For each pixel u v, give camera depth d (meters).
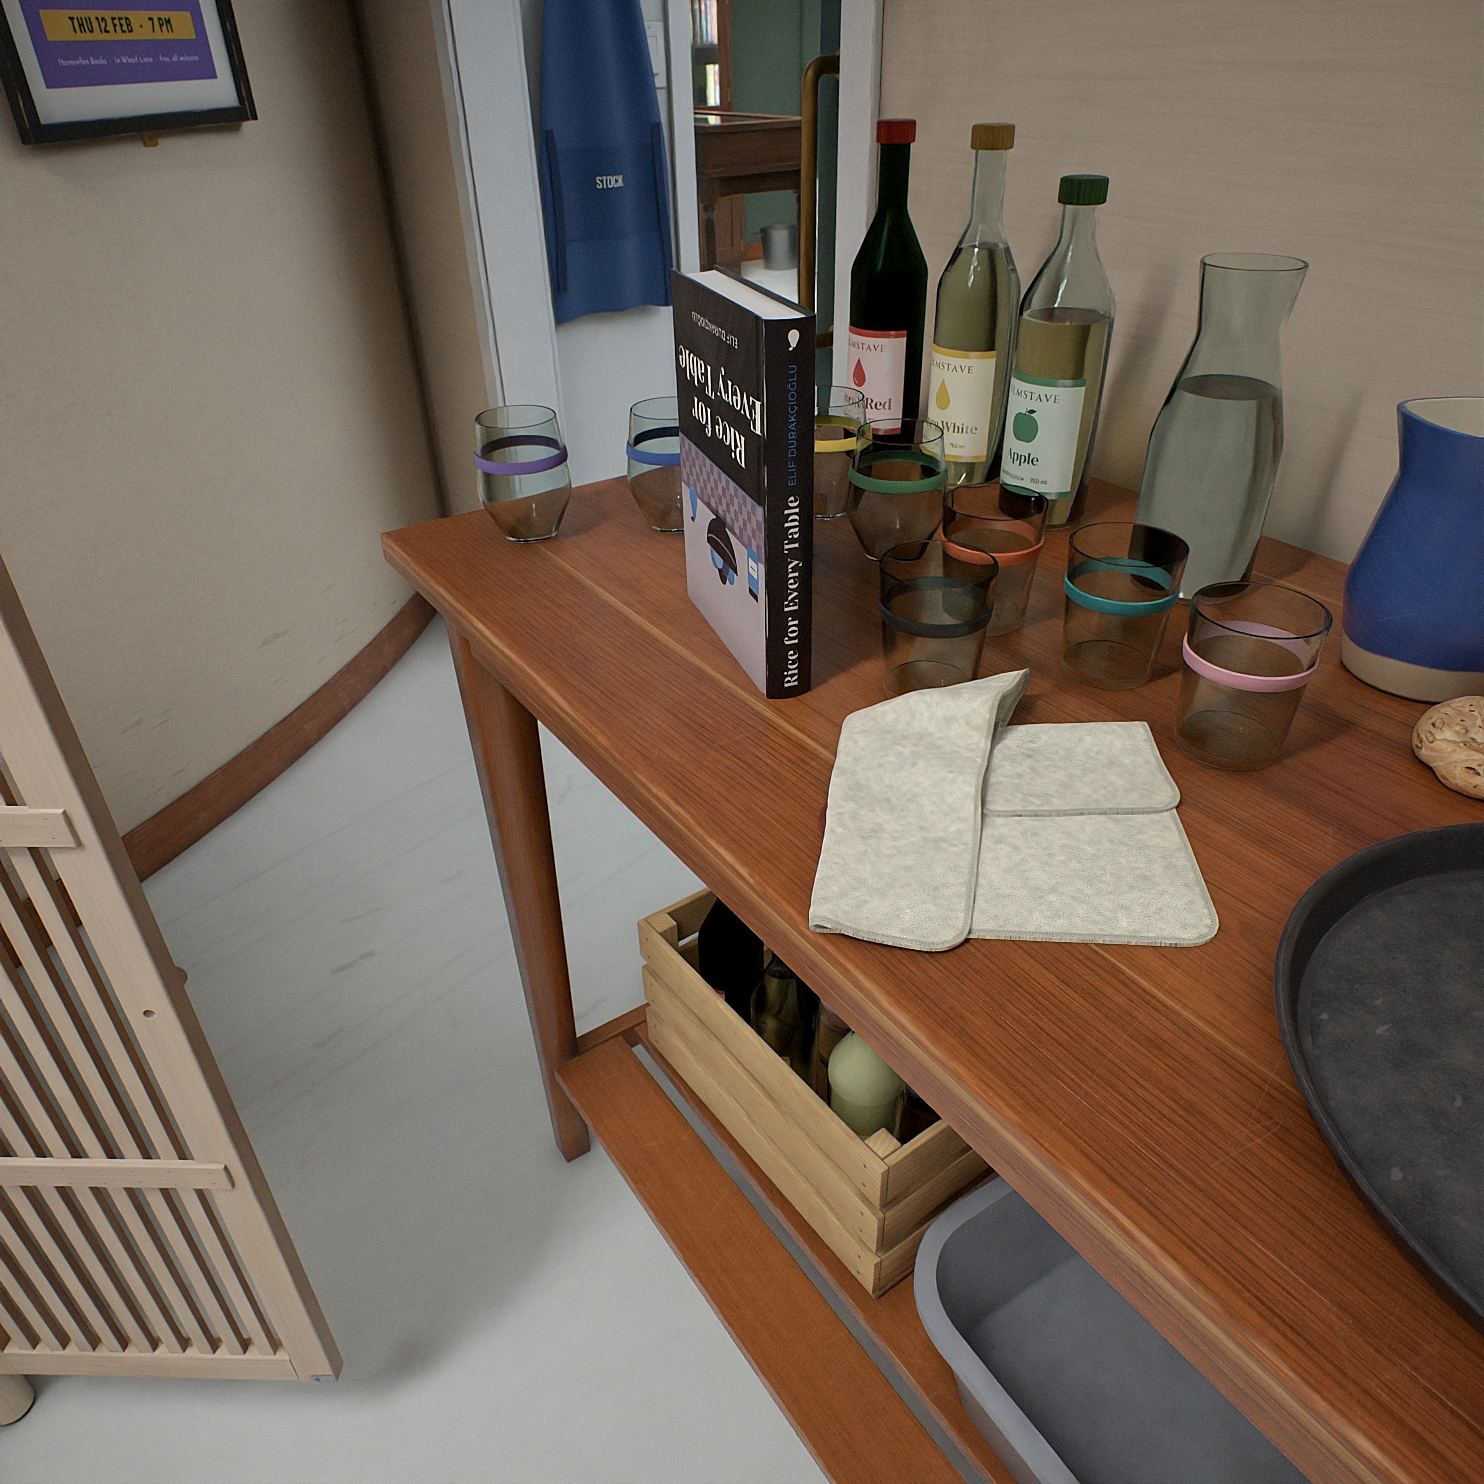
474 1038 1.598
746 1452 1.123
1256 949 0.516
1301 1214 0.401
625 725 0.697
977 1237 0.974
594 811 2.061
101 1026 0.796
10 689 0.634
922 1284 0.908
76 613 1.702
